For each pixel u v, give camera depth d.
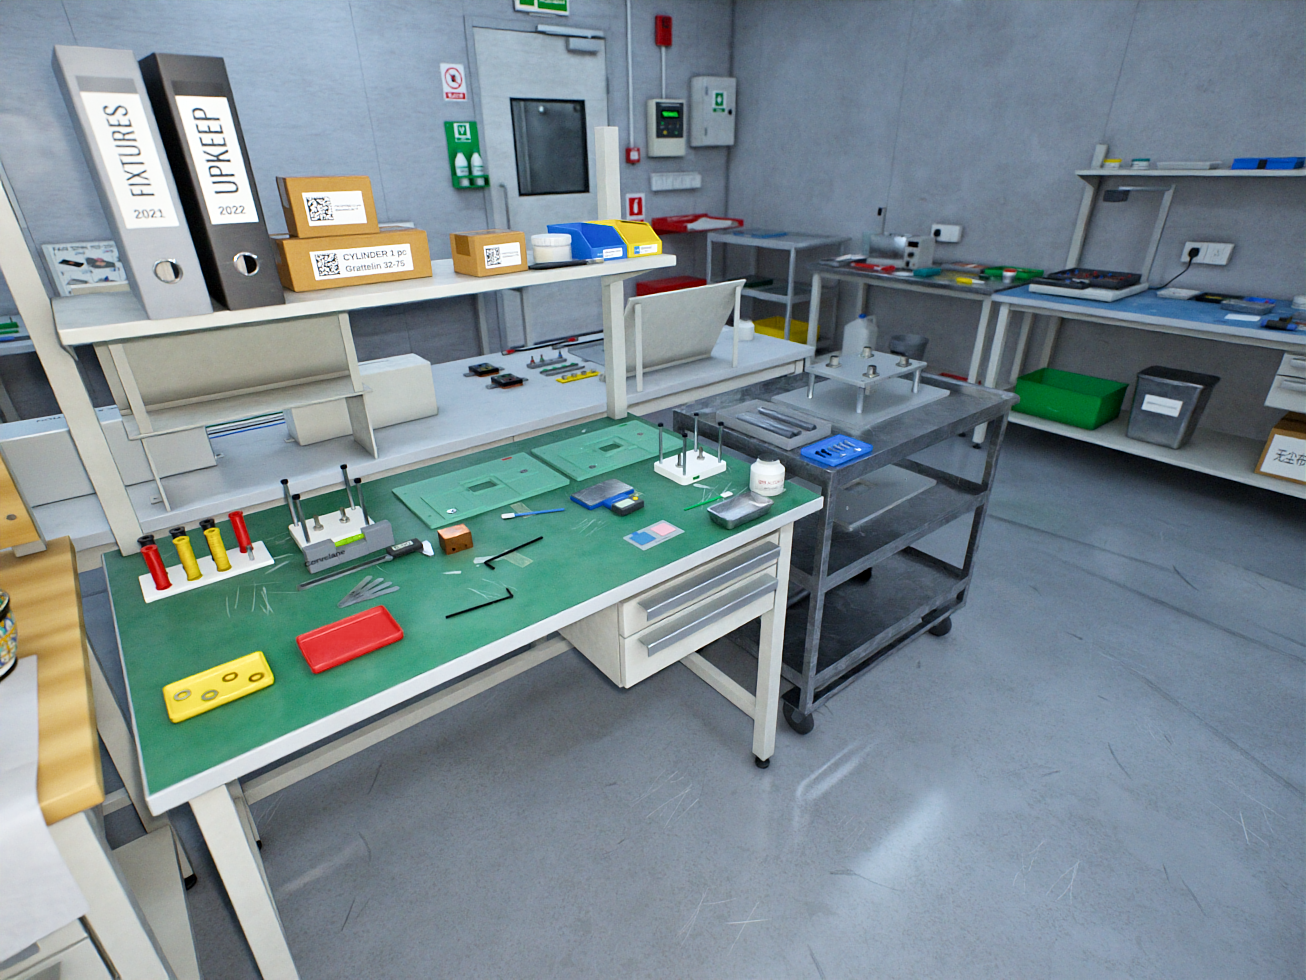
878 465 1.629
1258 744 1.900
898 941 1.440
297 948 1.446
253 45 3.362
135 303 1.089
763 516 1.393
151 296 0.974
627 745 1.909
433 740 1.936
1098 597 2.503
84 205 3.187
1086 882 1.552
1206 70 3.107
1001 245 3.962
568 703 2.055
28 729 0.839
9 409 3.206
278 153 3.562
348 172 3.781
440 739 1.938
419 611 1.121
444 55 3.881
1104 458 3.584
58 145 3.074
